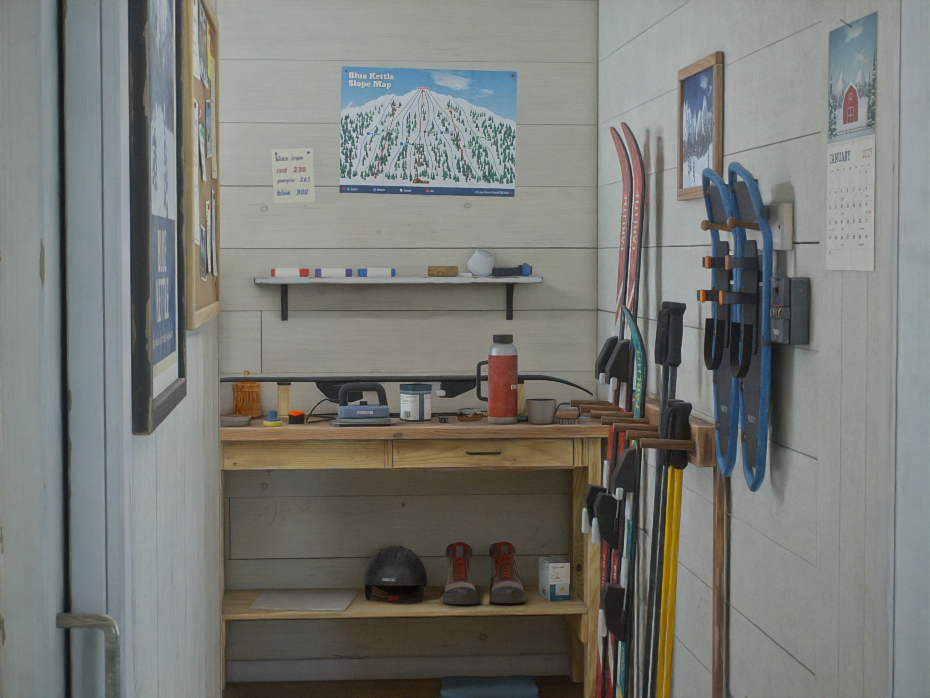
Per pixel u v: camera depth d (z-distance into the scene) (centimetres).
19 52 132.5
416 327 574.8
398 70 569.8
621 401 476.4
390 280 558.2
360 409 532.2
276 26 566.2
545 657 582.7
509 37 572.7
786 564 348.3
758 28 368.5
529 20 573.0
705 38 418.3
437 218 573.6
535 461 536.6
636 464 456.5
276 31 566.3
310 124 568.7
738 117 386.2
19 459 134.0
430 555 578.8
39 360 133.8
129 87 161.6
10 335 133.5
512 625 582.1
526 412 558.7
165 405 178.5
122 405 142.7
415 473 577.0
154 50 177.2
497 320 576.9
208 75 265.4
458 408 577.2
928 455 282.0
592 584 539.9
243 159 567.4
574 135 576.1
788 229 341.8
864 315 298.3
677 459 400.5
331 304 571.9
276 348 571.3
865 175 296.5
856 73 301.2
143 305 162.6
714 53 400.0
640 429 431.1
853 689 305.3
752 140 374.0
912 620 283.1
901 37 278.5
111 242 141.8
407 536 577.8
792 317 330.8
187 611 236.9
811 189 329.7
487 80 572.4
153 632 187.0
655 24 479.2
